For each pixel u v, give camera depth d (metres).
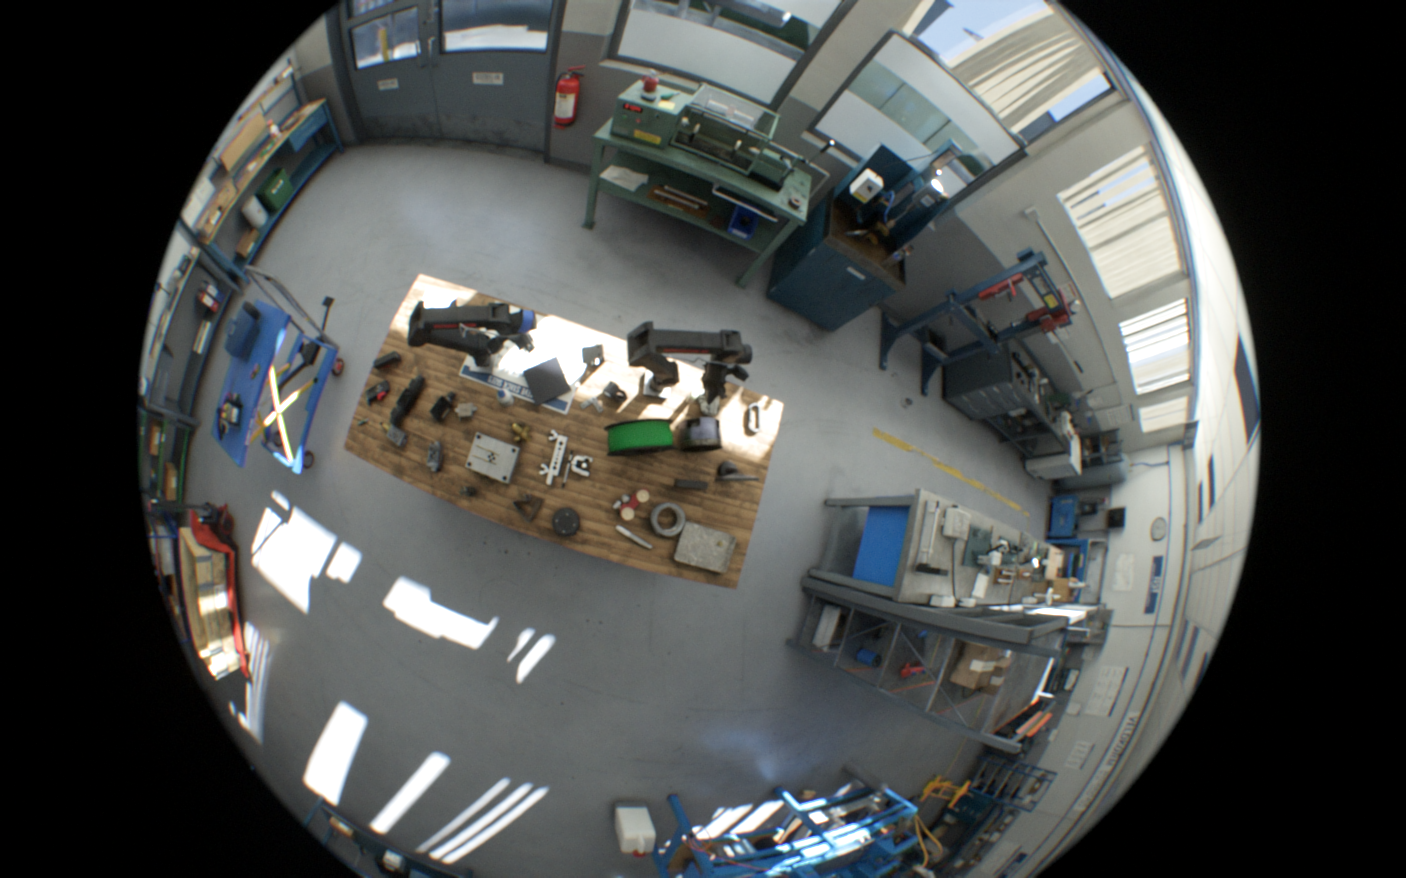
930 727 2.528
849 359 2.739
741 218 2.090
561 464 1.154
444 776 1.189
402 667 1.359
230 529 0.826
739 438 1.367
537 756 1.509
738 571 1.280
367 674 1.226
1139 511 2.256
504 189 2.072
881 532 1.892
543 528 1.099
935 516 1.566
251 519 1.011
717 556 1.264
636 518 1.202
